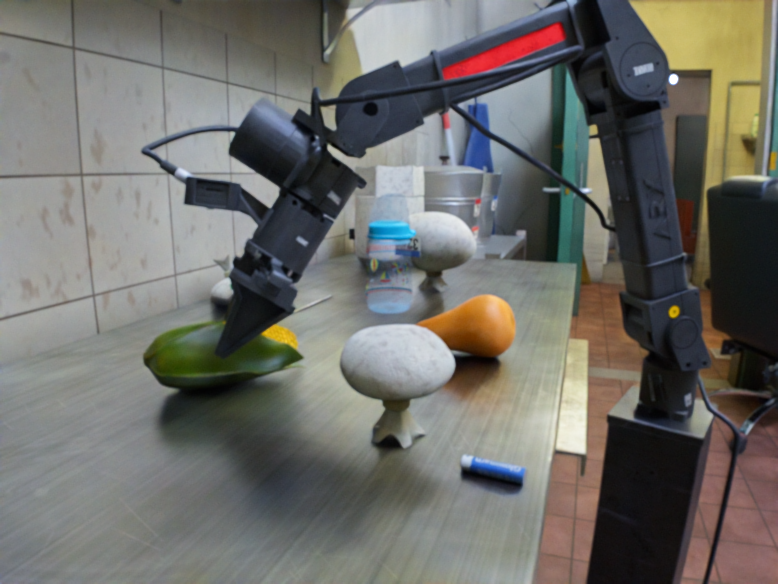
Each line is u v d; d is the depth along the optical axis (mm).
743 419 2223
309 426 410
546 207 2712
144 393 468
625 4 444
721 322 2108
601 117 503
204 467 347
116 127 652
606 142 517
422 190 1160
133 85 671
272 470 346
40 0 530
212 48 810
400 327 388
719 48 4523
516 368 535
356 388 362
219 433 396
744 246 1884
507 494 318
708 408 550
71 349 587
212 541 273
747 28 4402
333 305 803
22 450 358
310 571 253
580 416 535
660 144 491
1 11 490
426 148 1940
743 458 1898
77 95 592
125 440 381
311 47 1105
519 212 2765
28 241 551
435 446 379
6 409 424
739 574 1302
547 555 1435
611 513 592
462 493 320
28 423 400
